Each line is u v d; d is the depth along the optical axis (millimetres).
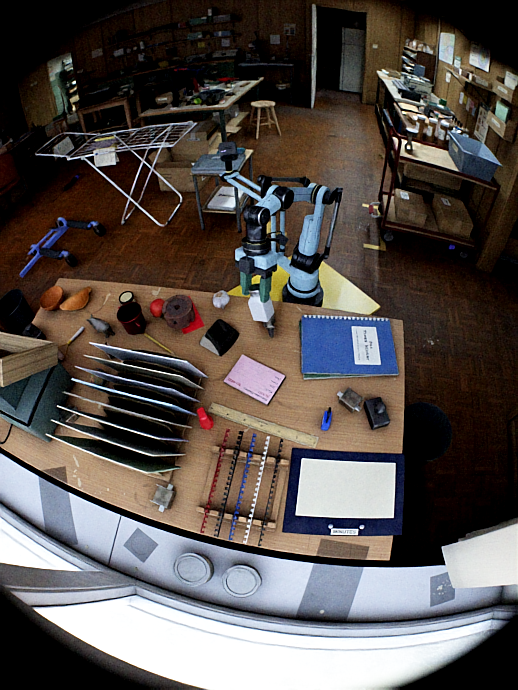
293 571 702
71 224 2617
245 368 1030
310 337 1079
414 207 2270
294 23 3723
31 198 3344
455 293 2170
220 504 810
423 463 1297
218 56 4216
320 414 951
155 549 730
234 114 3638
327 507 796
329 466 860
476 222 2337
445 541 1273
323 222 2604
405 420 1514
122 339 1112
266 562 718
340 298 1361
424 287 2199
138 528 761
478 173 1763
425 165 1822
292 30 3859
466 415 1656
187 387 993
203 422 886
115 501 801
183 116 4490
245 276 875
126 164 3488
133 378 943
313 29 3254
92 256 2482
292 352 1069
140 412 931
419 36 3124
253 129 3892
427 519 1355
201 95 2558
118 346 1096
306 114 4310
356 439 903
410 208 2258
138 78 4537
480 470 1464
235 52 4126
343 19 4907
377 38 3646
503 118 1495
